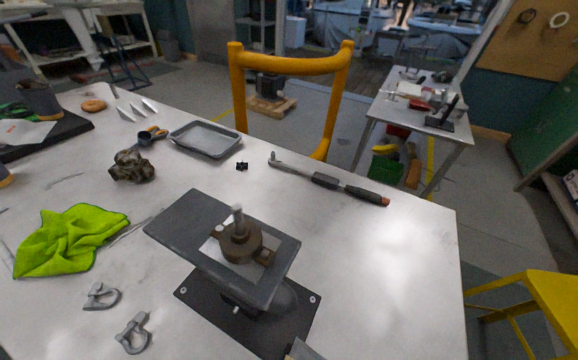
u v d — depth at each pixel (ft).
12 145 2.221
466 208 6.044
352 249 1.725
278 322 1.291
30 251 1.396
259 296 0.821
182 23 12.866
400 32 15.825
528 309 3.177
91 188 2.002
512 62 7.463
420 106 4.727
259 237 0.916
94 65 9.148
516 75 7.643
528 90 7.719
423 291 1.522
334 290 1.486
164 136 2.663
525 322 4.007
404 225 1.936
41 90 2.399
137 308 1.329
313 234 1.803
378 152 6.578
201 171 2.273
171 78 11.620
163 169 2.256
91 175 2.122
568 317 2.112
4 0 8.972
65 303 1.322
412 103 5.015
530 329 3.927
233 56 3.619
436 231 1.912
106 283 1.420
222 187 2.125
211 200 1.149
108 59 13.175
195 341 1.230
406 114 4.587
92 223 1.716
